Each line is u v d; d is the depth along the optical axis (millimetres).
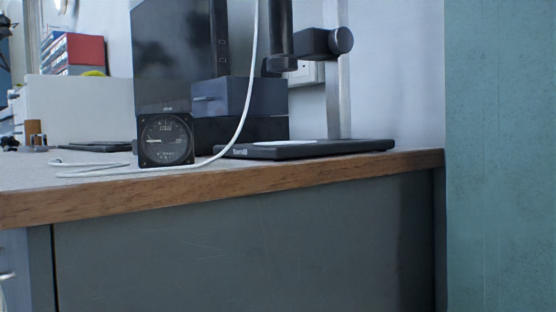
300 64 897
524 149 472
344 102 664
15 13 3963
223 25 952
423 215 682
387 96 766
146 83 1277
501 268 500
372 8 781
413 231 668
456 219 540
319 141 636
